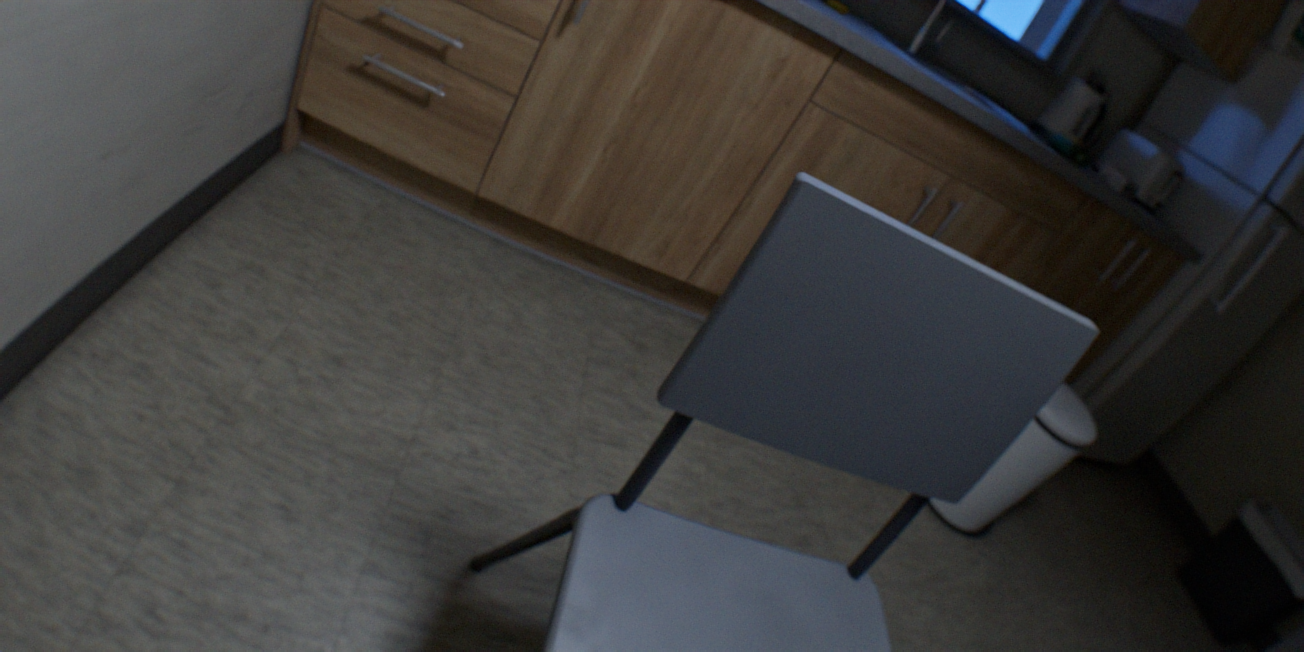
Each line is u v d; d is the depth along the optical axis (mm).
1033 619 943
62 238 602
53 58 502
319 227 1168
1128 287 1428
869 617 461
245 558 561
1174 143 1609
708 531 503
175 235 921
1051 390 454
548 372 1139
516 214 1419
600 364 1227
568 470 947
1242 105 1392
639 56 1186
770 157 1269
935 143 1248
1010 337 444
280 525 626
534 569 749
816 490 1134
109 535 480
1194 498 1447
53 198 566
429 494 787
